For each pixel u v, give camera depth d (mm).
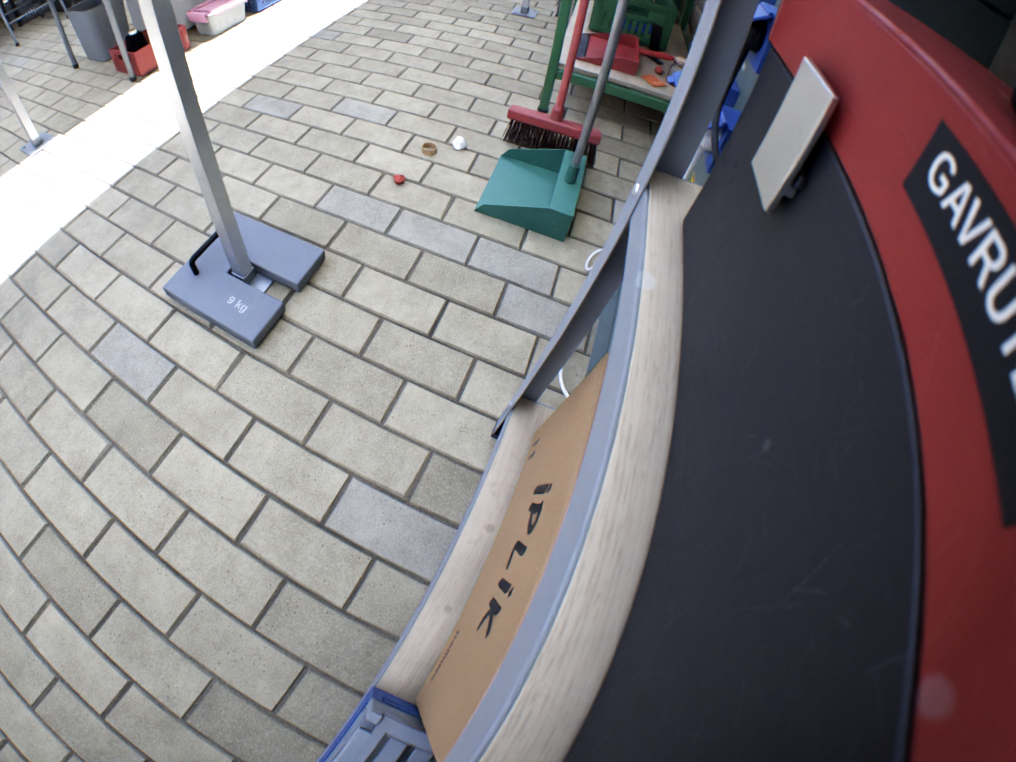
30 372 813
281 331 870
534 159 1154
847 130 90
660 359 193
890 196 65
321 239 1035
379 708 281
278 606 523
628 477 157
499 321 855
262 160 1269
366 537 594
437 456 678
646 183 279
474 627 334
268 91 1543
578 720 89
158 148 1357
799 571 51
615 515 146
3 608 473
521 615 250
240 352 843
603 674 100
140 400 778
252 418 747
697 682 57
